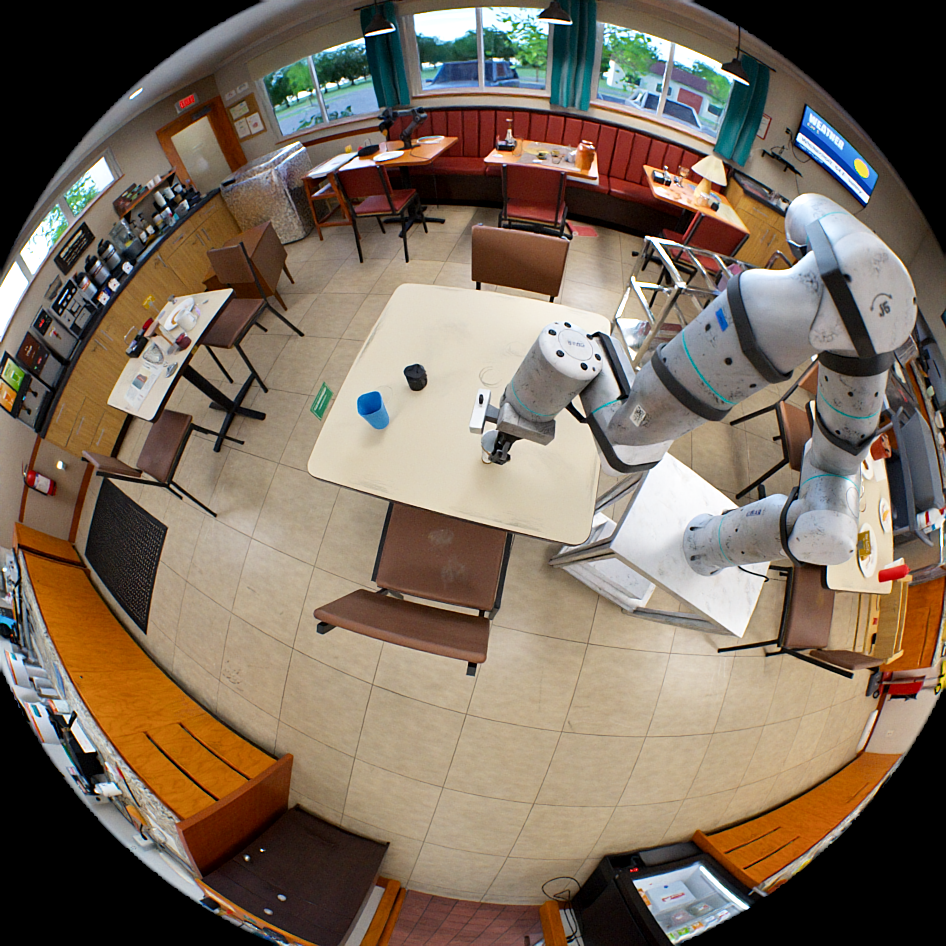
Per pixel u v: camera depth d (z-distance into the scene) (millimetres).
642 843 797
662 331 1189
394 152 1623
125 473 893
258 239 1534
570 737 1120
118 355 1483
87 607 974
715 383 254
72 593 920
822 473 306
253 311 1462
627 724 1118
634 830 853
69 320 881
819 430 273
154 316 1732
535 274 1114
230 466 1627
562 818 943
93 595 1147
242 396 1754
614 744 1086
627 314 1905
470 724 1166
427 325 937
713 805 824
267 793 793
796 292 146
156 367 993
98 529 1489
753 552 445
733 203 1575
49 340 739
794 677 1052
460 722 1171
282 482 1580
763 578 609
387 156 1618
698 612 631
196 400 1827
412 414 831
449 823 957
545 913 531
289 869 434
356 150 2209
